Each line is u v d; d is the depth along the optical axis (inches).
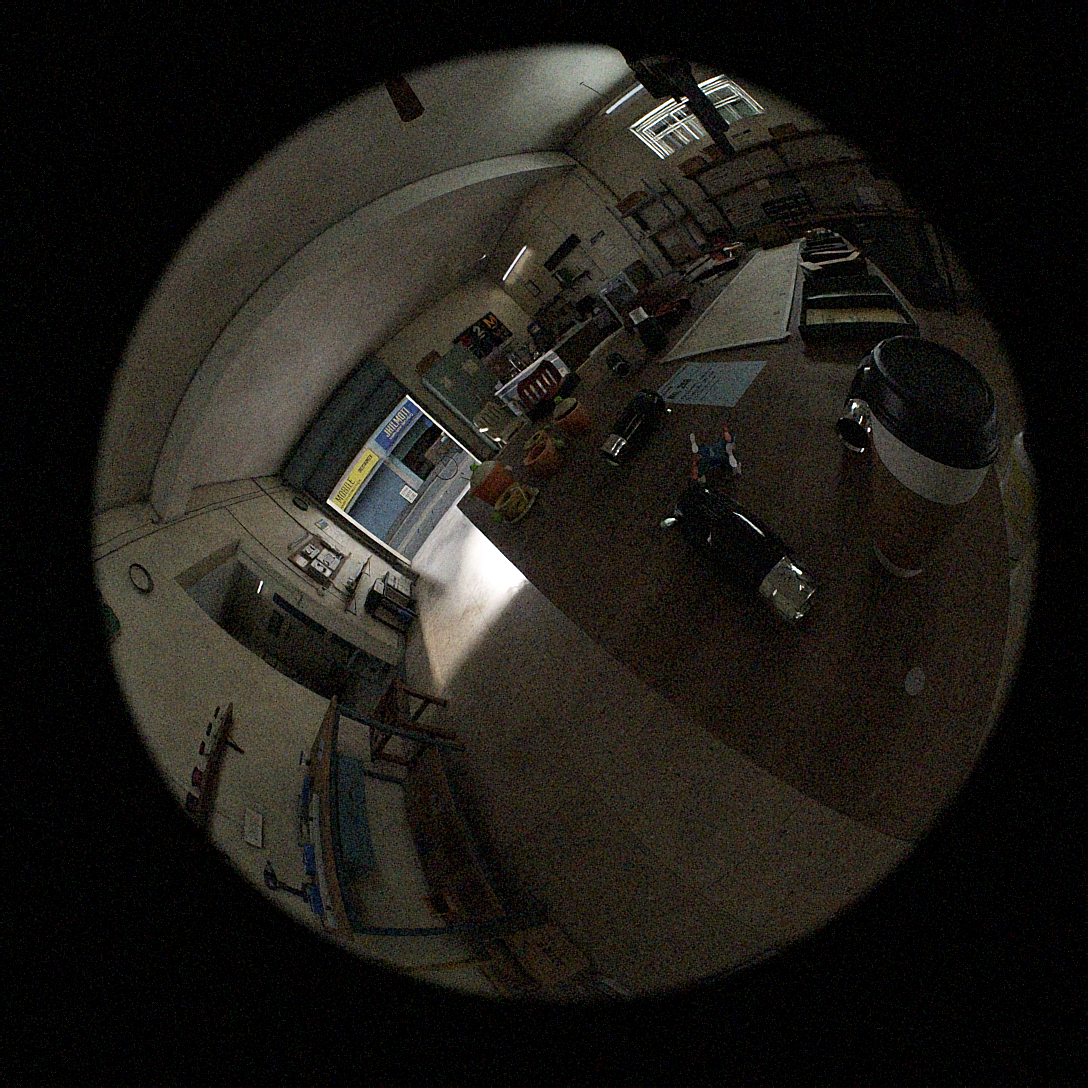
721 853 11.47
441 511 214.19
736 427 8.75
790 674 3.72
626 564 8.75
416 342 147.62
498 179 43.64
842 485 4.73
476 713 50.88
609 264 107.21
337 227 26.23
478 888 13.65
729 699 4.31
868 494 4.01
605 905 10.86
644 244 83.32
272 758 17.59
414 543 223.39
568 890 14.59
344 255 34.32
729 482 7.70
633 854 16.64
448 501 217.91
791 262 14.01
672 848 15.13
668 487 9.53
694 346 15.05
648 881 12.37
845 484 4.66
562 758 33.21
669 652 5.98
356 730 44.72
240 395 42.36
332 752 21.67
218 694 15.27
